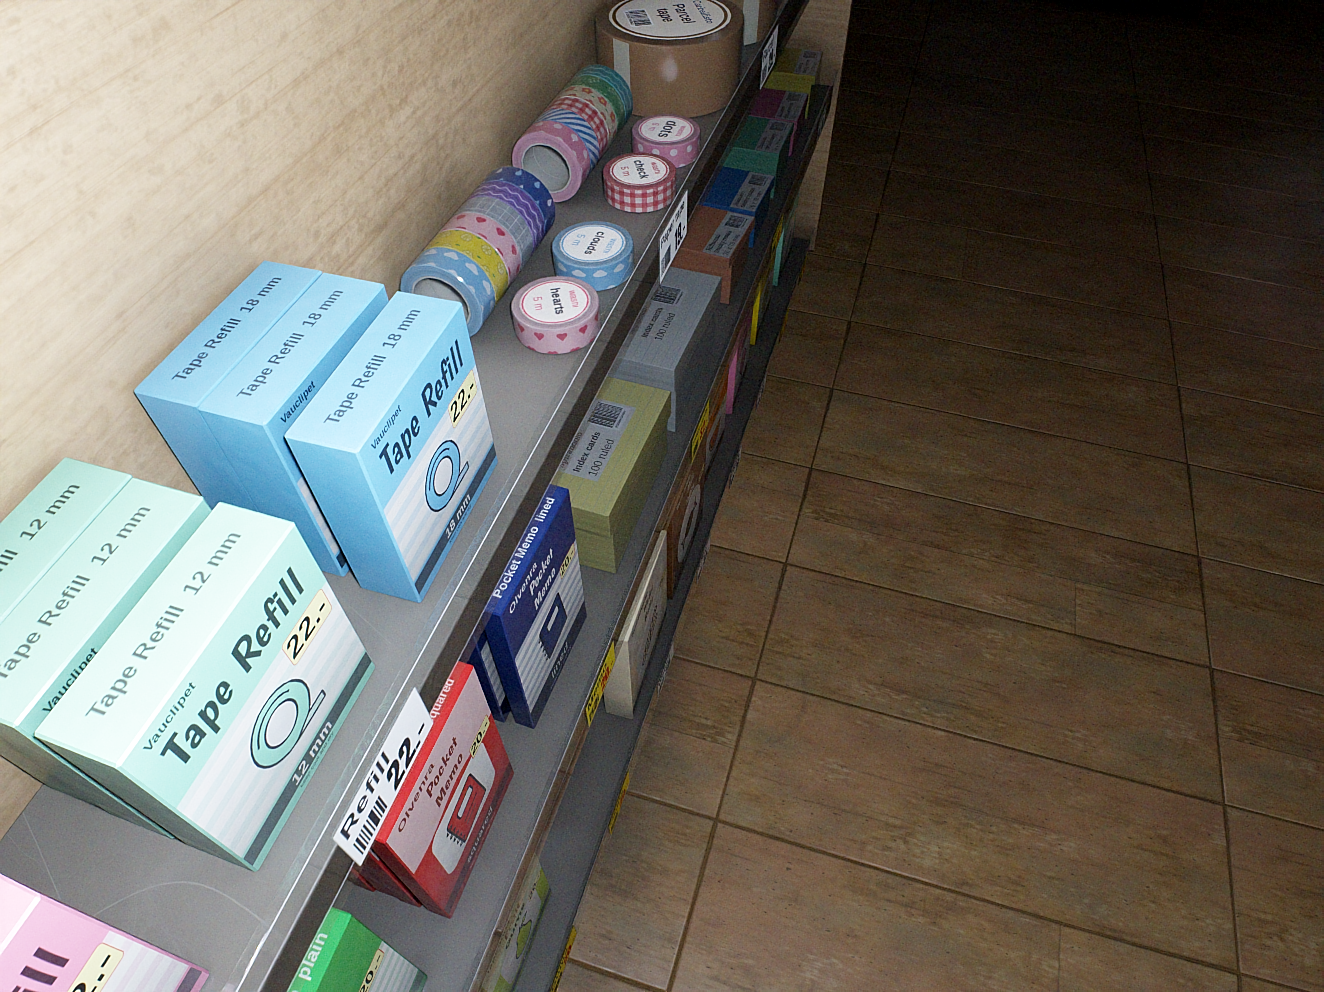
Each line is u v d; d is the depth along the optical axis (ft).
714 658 3.179
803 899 2.627
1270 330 4.411
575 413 1.267
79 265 0.791
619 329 1.387
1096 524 3.576
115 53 0.771
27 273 0.742
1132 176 5.422
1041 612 3.296
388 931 1.503
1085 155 5.594
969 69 6.446
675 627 2.821
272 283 0.990
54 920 0.568
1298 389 4.115
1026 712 3.026
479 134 1.480
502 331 1.361
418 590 1.013
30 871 0.823
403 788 1.212
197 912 0.801
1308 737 2.945
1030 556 3.469
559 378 1.288
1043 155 5.589
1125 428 3.941
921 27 6.971
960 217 5.096
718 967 2.504
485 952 1.481
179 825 0.742
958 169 5.463
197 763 0.700
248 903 0.807
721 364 2.480
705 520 3.111
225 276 0.980
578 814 2.422
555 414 1.238
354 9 1.082
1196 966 2.480
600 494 1.853
